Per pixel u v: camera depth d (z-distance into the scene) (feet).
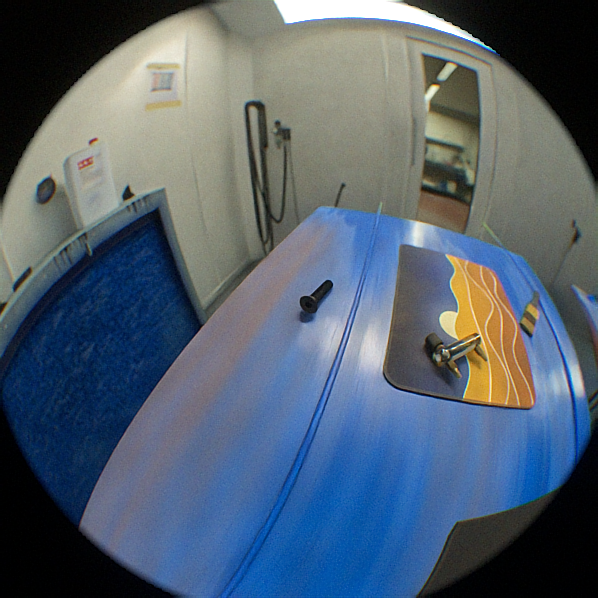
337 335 0.975
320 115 3.507
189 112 2.609
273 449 0.614
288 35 2.002
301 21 1.536
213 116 3.206
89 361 1.686
